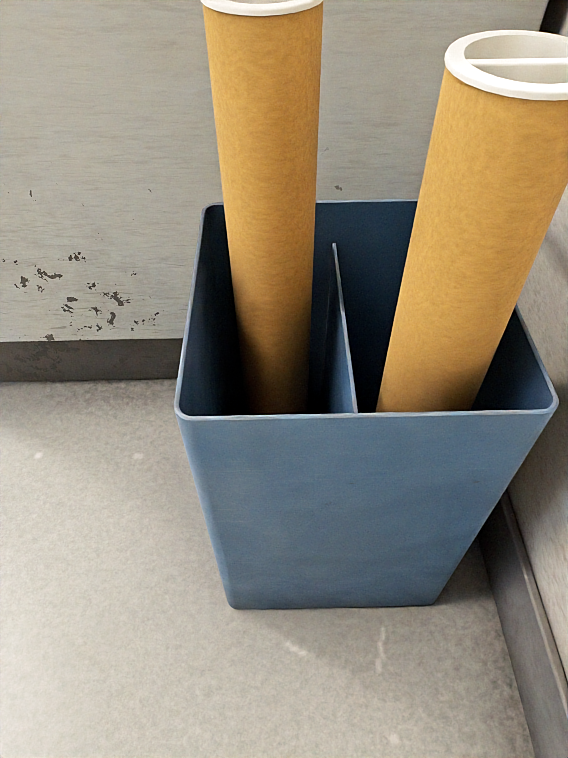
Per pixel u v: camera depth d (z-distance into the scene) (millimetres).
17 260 577
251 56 275
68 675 521
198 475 347
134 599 567
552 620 460
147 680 518
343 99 456
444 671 520
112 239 559
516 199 228
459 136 221
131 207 531
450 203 242
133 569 587
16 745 485
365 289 510
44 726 494
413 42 424
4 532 616
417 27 416
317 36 284
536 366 326
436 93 454
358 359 586
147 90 448
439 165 238
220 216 446
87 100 453
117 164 497
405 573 484
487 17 412
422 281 281
